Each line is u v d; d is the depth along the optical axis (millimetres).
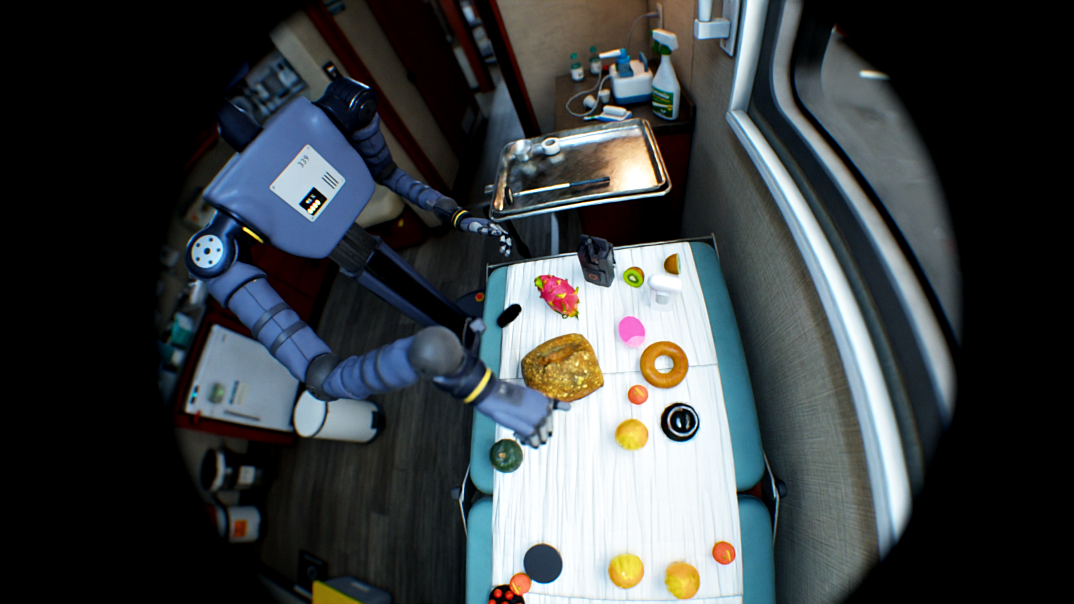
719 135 661
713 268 676
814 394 409
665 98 780
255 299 404
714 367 578
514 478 578
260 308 407
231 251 378
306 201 486
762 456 489
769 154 421
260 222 422
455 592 1114
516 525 534
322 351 488
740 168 590
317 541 1349
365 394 437
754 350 652
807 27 283
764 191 507
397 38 1449
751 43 367
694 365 591
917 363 202
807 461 419
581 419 602
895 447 215
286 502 1509
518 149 833
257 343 1512
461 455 1417
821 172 321
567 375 567
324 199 516
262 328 408
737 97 465
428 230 2242
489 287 813
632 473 532
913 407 206
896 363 238
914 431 206
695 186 958
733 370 568
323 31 935
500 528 538
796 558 408
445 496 1339
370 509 1383
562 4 963
